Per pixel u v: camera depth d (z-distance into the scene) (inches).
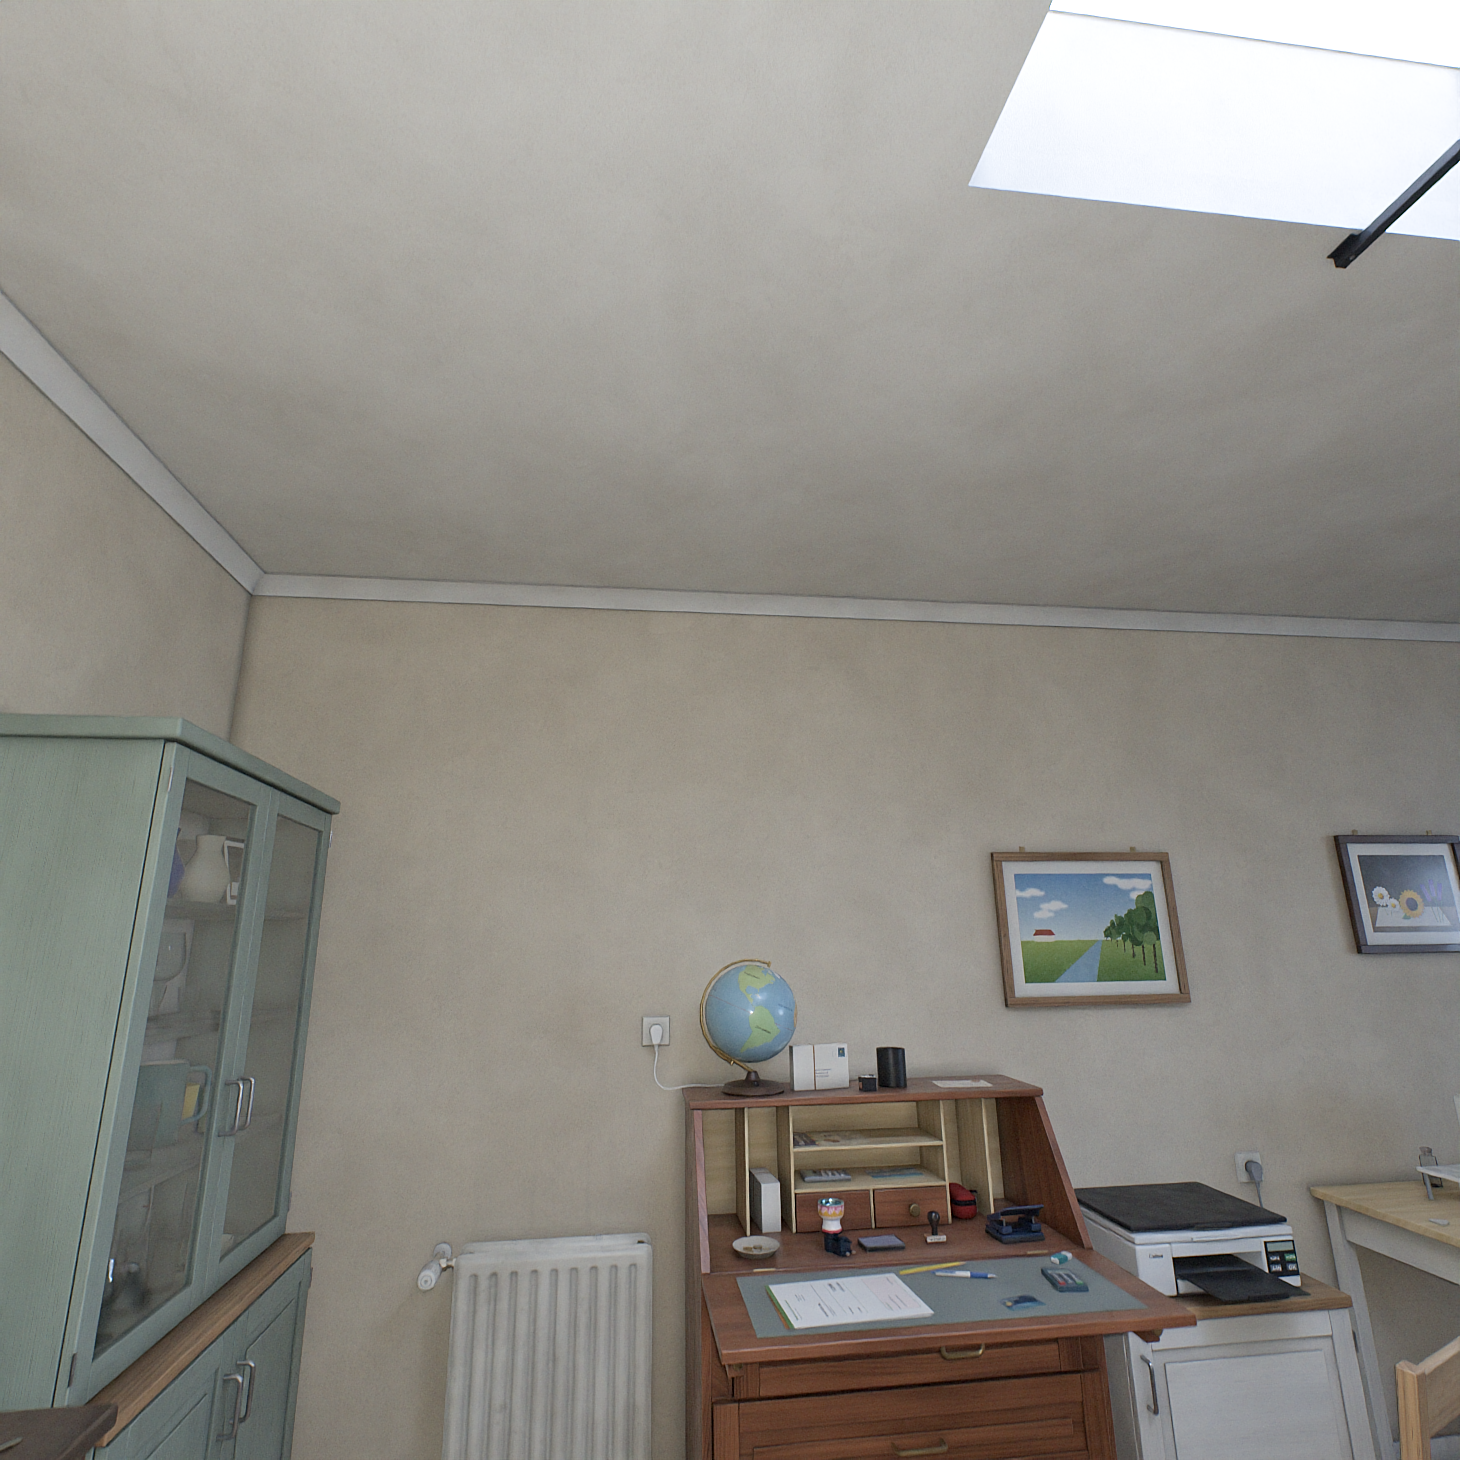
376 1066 89.79
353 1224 85.68
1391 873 111.50
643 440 75.28
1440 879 112.24
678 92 44.69
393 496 83.95
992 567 101.75
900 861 103.49
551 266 55.96
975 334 62.77
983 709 110.47
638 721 103.79
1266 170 54.19
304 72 43.40
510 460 78.06
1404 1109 103.64
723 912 98.98
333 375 66.22
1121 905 105.28
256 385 67.25
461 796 98.51
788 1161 85.91
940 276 57.27
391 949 93.07
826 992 98.11
